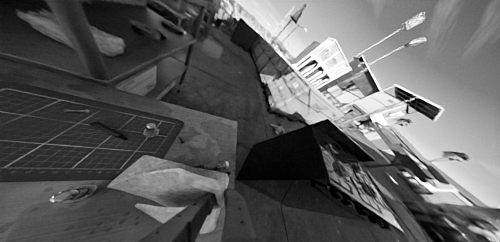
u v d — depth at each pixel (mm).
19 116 152
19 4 270
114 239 138
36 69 193
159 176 116
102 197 152
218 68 2403
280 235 972
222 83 2086
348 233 1514
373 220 581
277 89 2526
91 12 391
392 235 2271
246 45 5295
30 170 133
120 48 333
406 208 4647
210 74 2033
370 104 5624
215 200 80
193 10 2556
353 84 7711
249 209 956
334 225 1452
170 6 1488
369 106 5621
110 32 384
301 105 2221
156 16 668
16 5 267
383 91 5423
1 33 221
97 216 141
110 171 169
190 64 1849
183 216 56
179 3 1469
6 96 156
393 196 4629
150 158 204
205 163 261
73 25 177
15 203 119
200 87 1619
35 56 229
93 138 180
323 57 5973
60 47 266
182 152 247
